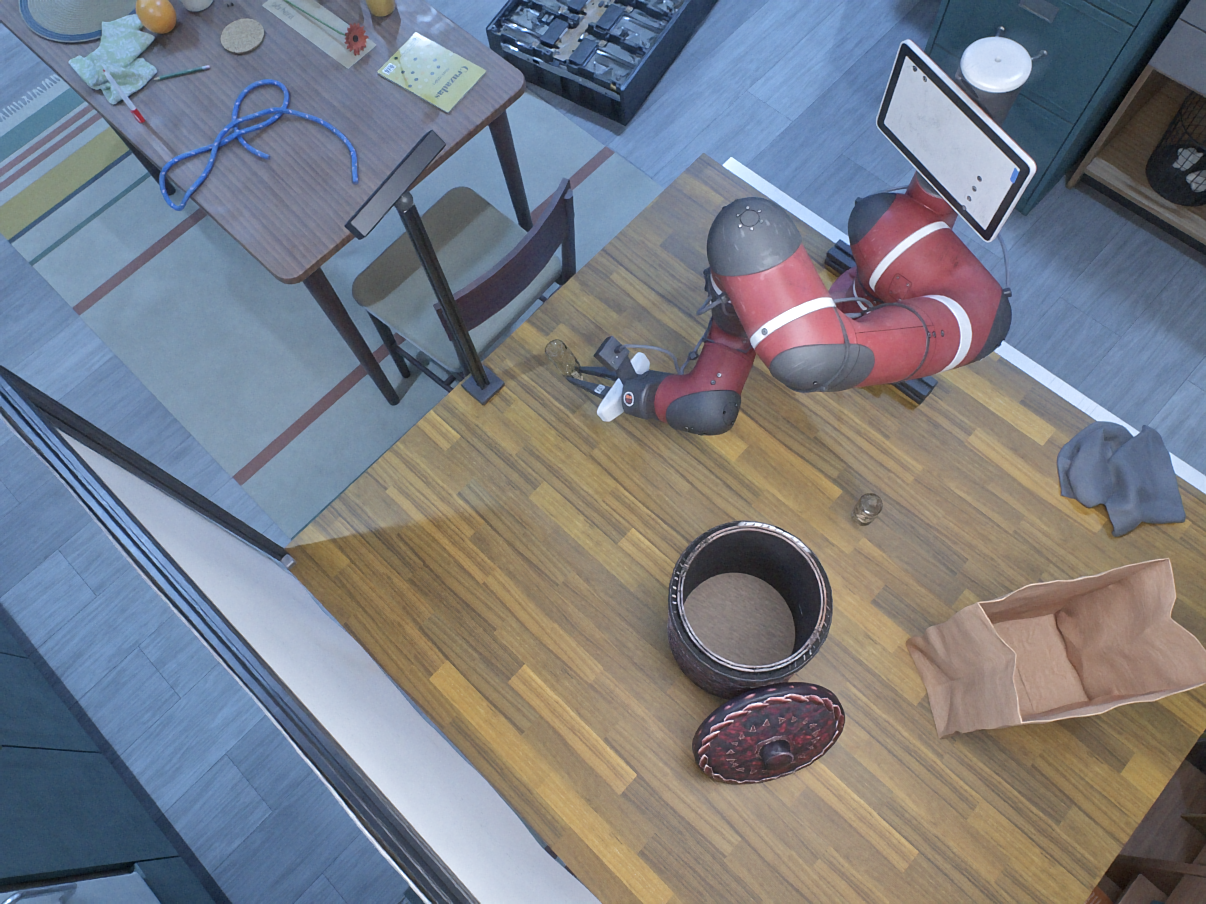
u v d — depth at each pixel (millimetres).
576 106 2864
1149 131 2566
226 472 2473
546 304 1768
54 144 2938
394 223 2739
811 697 1278
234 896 2078
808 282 996
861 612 1507
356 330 2151
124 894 1712
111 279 2730
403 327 2068
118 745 2221
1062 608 1455
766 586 1528
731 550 1397
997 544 1535
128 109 1989
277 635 1070
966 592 1508
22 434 884
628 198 2716
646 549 1572
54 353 2651
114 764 2205
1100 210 2595
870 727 1440
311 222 1846
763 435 1636
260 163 1911
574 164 2776
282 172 1898
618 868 1389
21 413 878
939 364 1149
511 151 2139
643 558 1566
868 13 2923
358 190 1868
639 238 1810
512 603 1552
